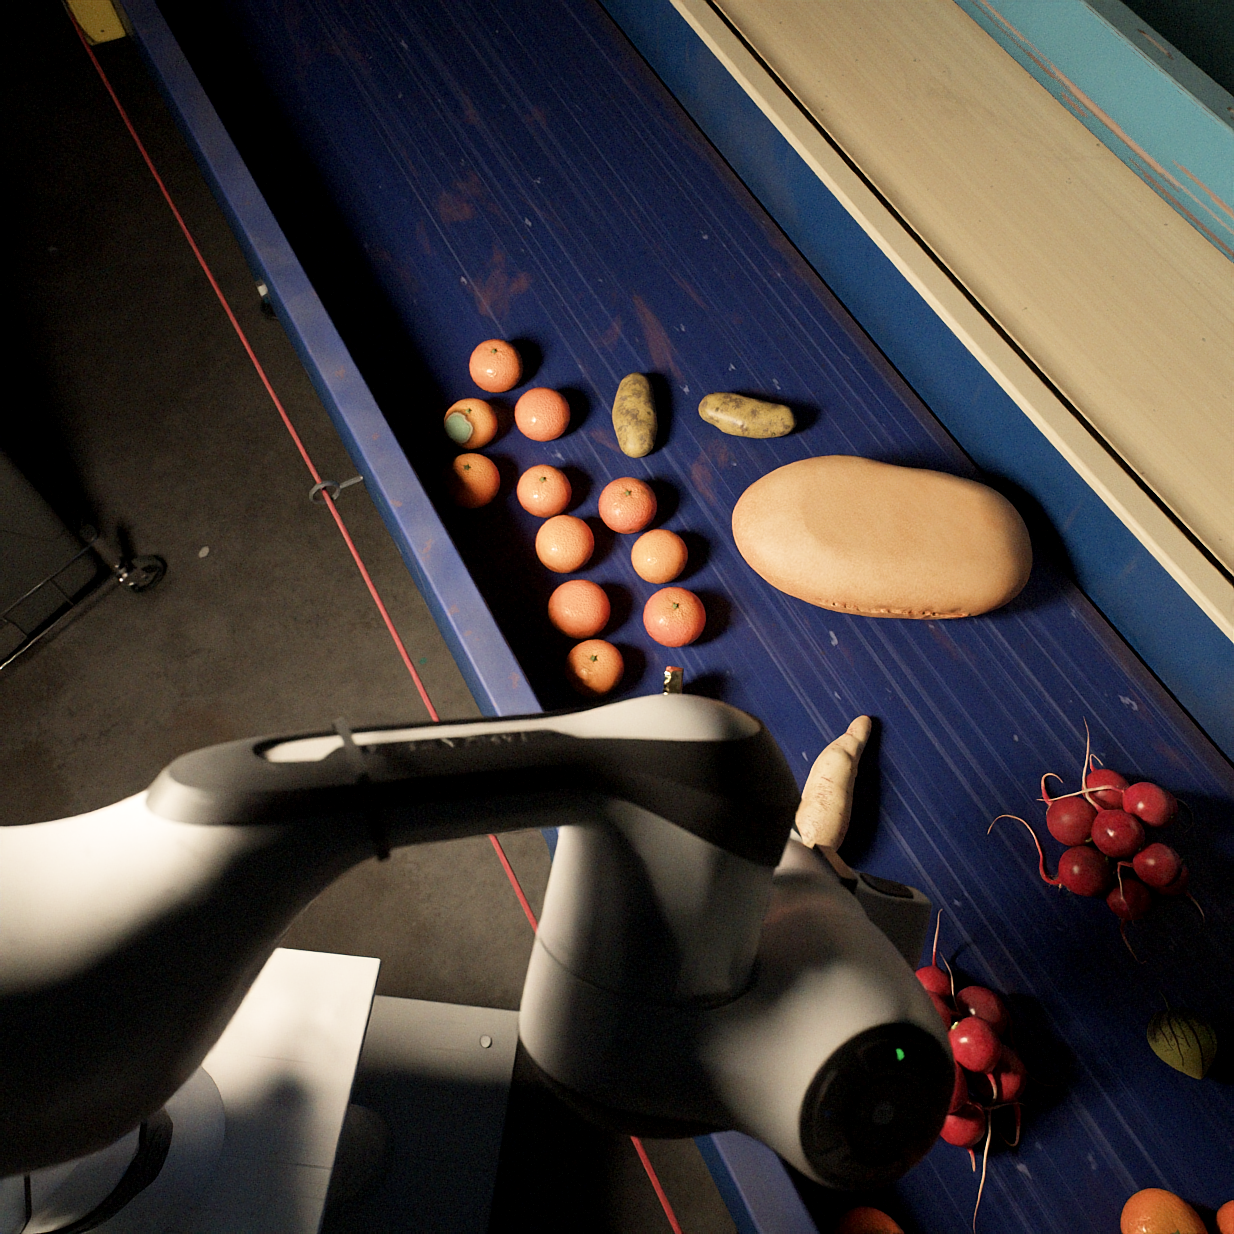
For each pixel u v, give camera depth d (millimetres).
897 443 1117
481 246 1245
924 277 1065
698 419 1132
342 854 382
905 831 929
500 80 1373
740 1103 426
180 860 361
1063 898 903
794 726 973
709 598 1033
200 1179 937
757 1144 722
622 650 1008
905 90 1183
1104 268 1064
